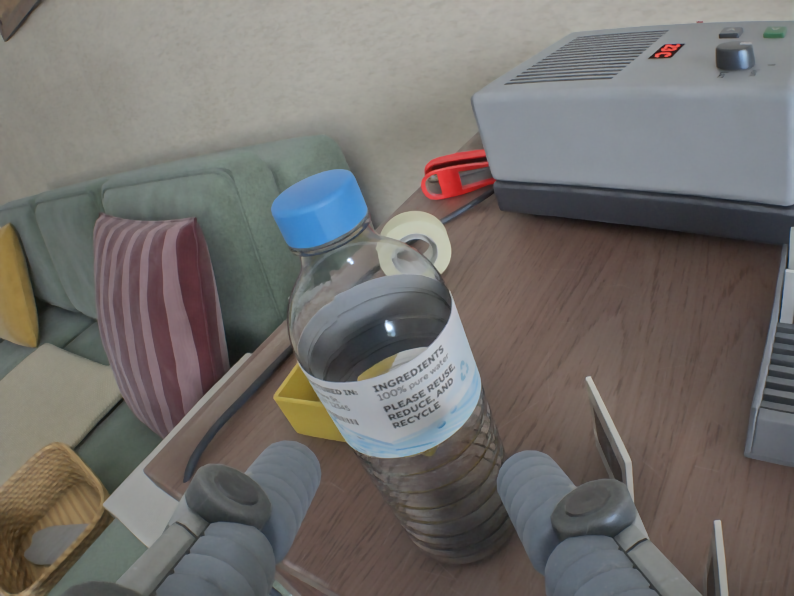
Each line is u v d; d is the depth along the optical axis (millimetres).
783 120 262
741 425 237
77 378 1193
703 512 210
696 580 187
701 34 376
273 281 818
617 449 201
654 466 238
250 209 770
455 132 794
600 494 89
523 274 400
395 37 739
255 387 385
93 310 1323
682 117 305
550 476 110
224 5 855
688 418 252
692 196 338
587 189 391
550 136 381
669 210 352
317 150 842
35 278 1633
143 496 590
